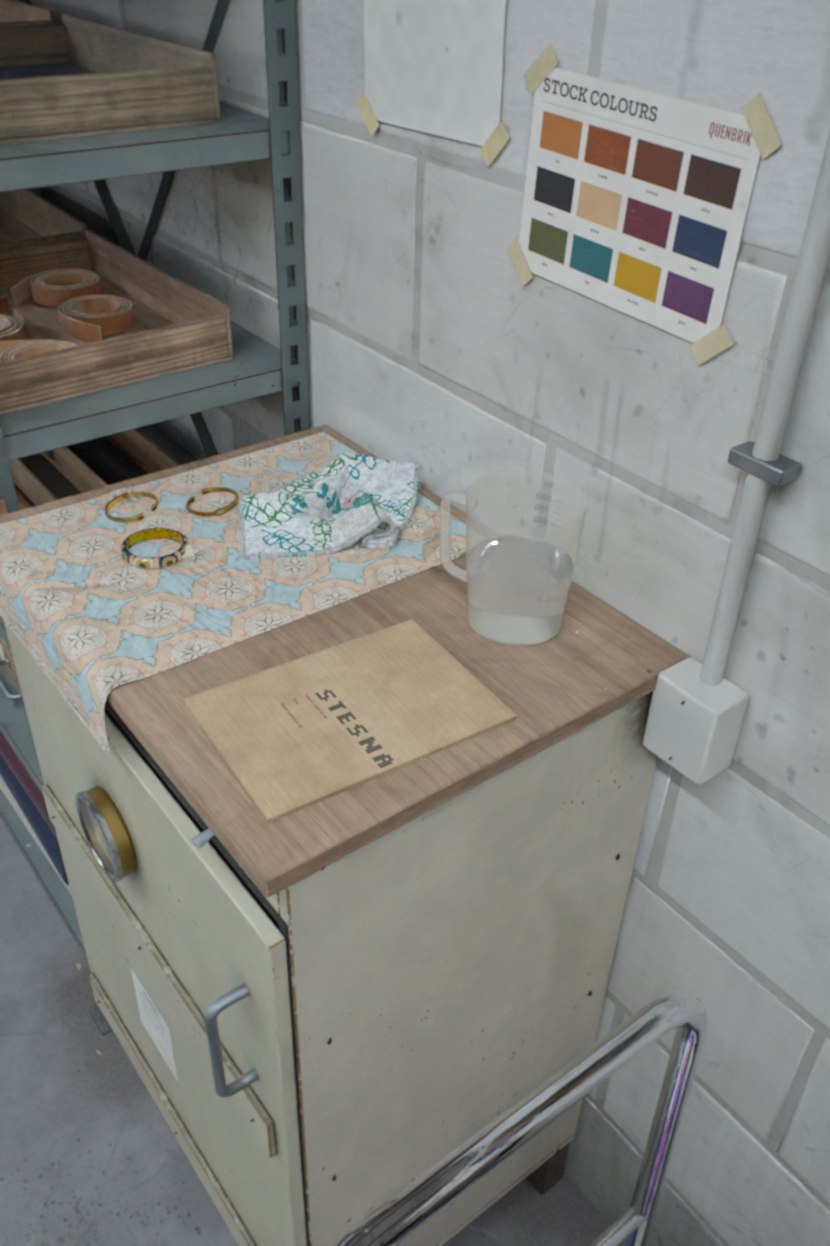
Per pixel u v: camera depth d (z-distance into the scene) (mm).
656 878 1151
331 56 1116
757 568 890
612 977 1288
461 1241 1496
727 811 1023
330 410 1364
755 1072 1127
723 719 929
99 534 1132
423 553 1118
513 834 962
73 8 1562
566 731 907
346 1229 1163
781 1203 1168
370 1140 1090
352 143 1137
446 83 987
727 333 830
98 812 1062
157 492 1212
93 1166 1569
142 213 1614
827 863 942
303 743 864
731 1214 1255
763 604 898
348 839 787
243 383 1320
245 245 1395
